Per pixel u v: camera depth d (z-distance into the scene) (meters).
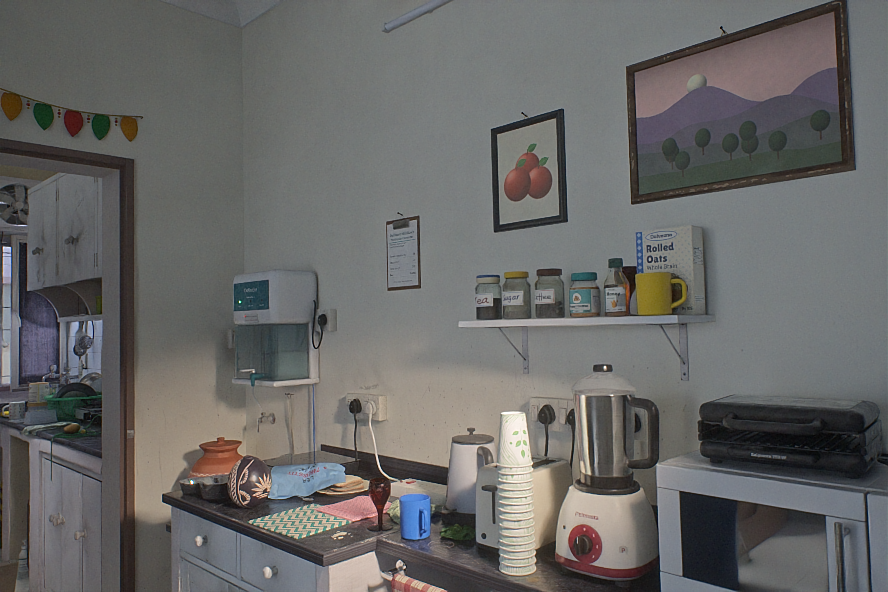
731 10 1.547
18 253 4.523
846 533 1.008
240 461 1.973
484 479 1.560
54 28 2.566
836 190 1.389
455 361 2.143
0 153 2.448
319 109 2.694
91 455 2.924
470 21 2.122
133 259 2.722
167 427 2.803
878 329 1.333
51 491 3.316
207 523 2.014
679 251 1.532
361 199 2.495
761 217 1.493
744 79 1.515
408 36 2.326
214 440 2.949
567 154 1.857
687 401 1.605
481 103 2.083
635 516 1.347
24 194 4.526
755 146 1.497
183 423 2.852
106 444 2.786
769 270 1.479
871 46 1.349
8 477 3.888
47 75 2.541
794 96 1.441
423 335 2.249
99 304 3.600
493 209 2.023
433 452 2.206
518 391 1.963
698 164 1.588
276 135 2.918
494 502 1.529
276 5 2.929
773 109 1.471
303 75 2.779
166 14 2.887
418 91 2.286
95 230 3.130
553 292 1.700
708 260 1.575
